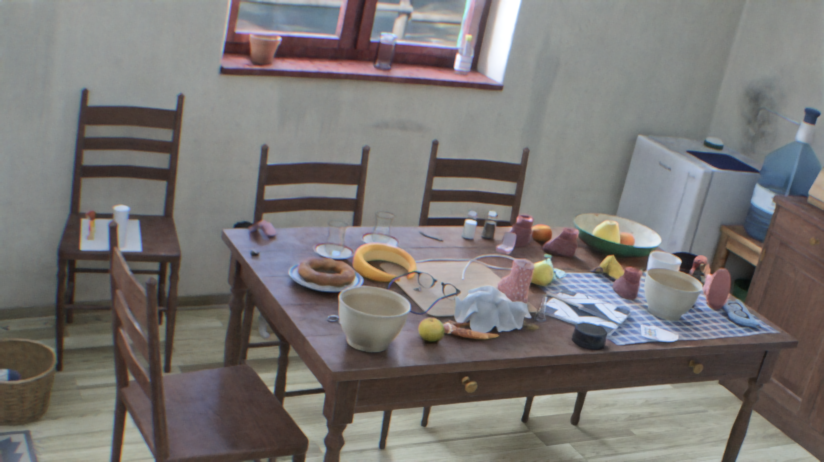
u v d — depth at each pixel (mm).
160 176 3519
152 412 2260
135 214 3540
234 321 2915
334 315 2477
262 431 2534
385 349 2397
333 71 3804
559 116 4527
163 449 2311
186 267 3911
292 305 2482
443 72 4209
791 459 4135
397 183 4261
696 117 4961
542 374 2652
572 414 3928
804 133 4303
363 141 4067
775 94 4671
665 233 4592
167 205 3563
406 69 4109
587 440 3863
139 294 2177
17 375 3046
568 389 2732
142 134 3522
